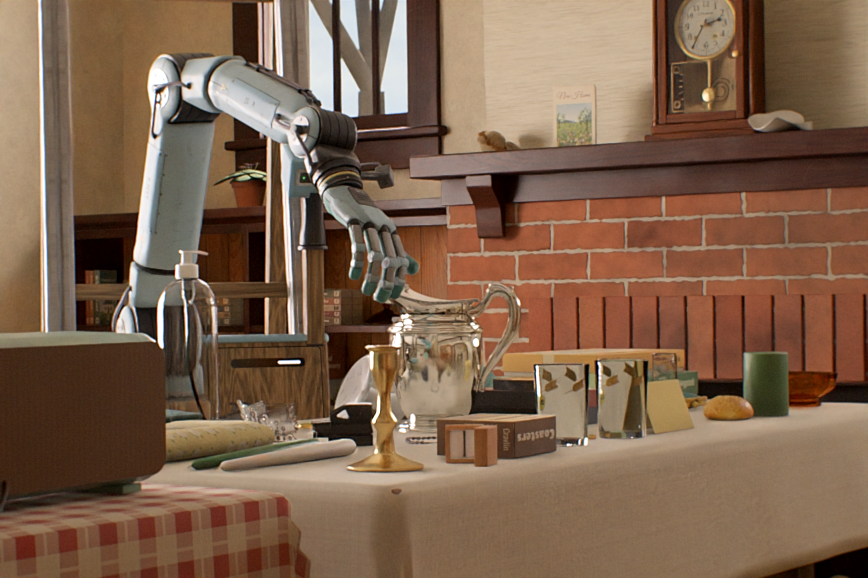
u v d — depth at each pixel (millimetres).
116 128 6167
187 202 2887
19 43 5824
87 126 6059
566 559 2188
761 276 4394
